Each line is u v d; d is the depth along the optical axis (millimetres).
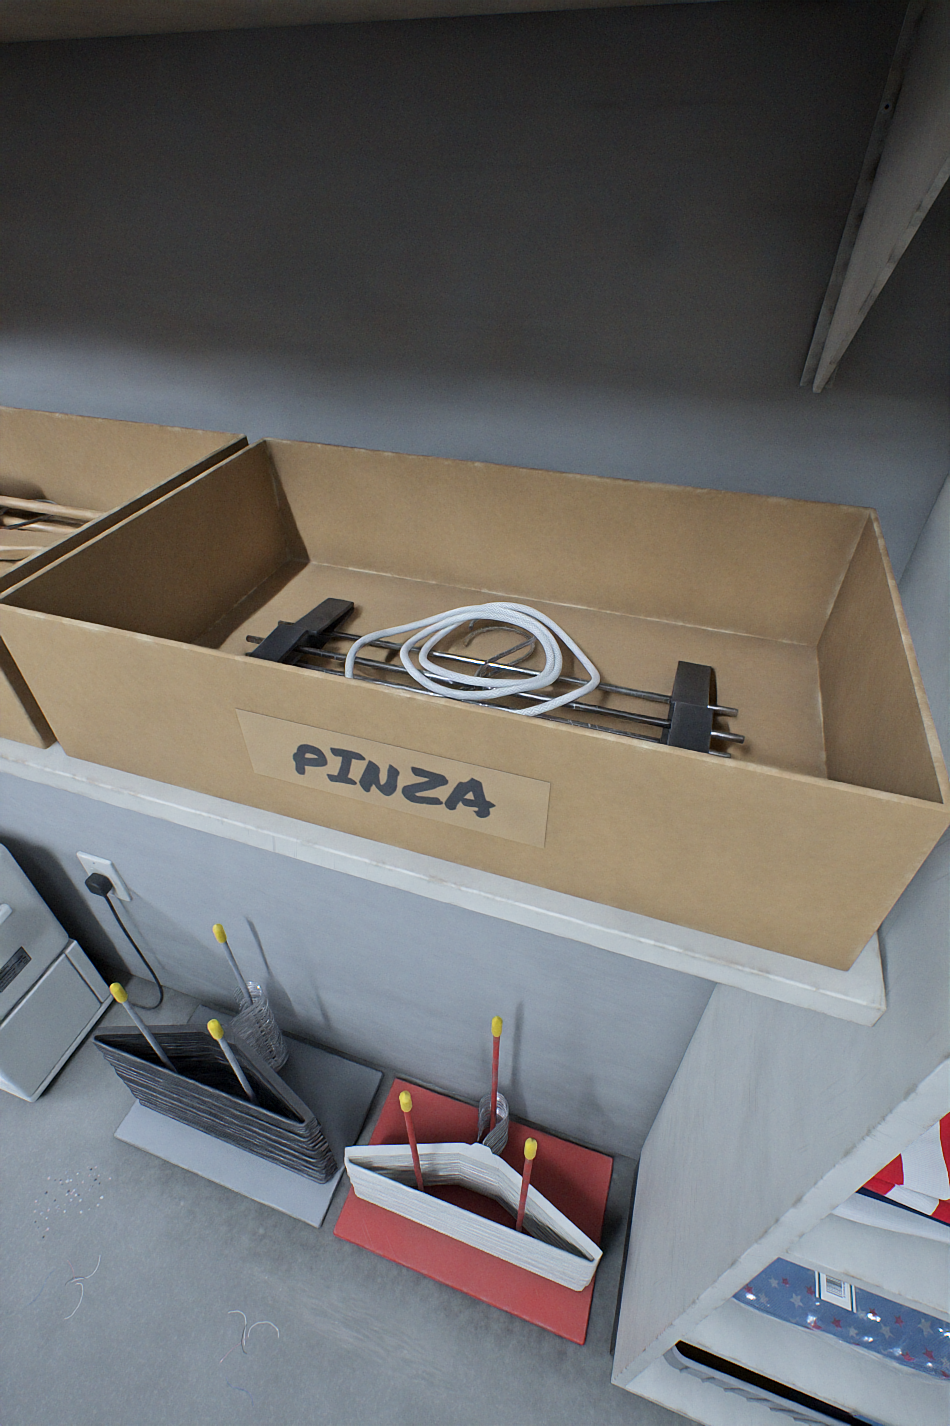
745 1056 613
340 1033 1355
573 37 360
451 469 507
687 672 453
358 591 566
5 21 365
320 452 535
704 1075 783
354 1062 1385
